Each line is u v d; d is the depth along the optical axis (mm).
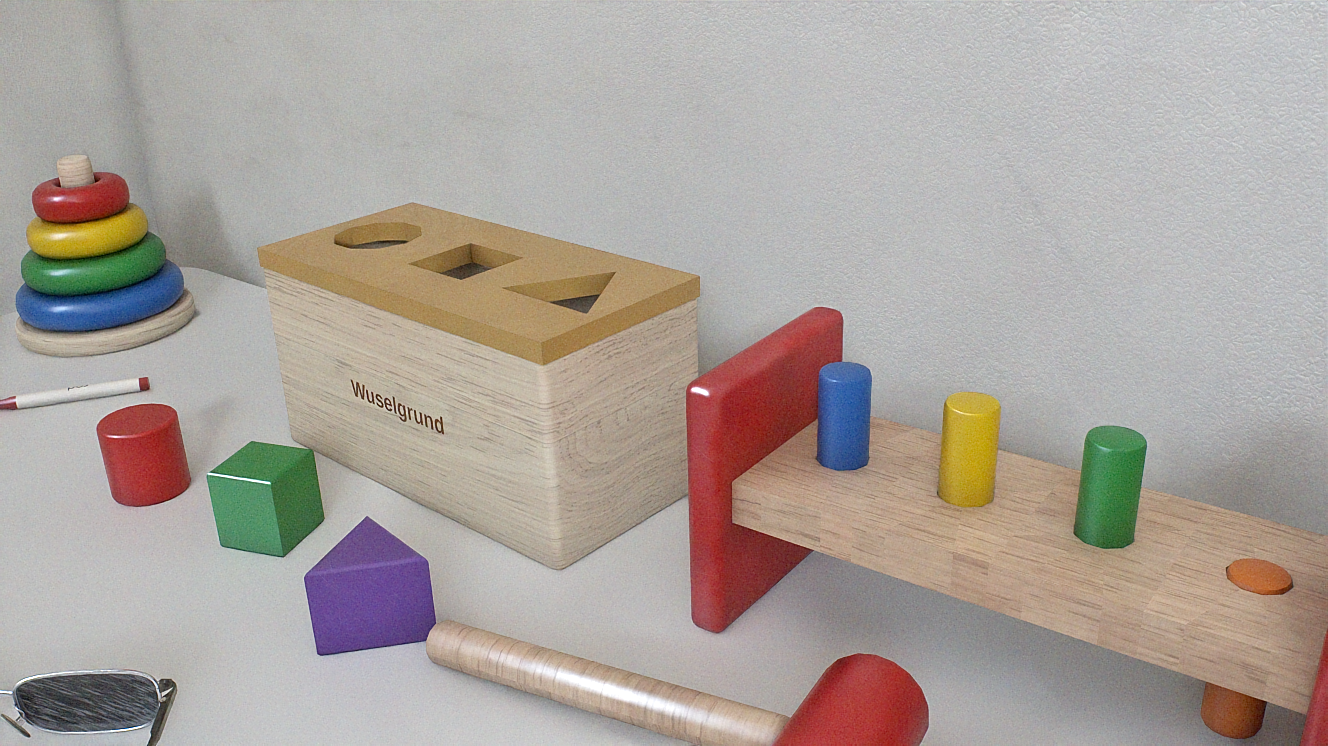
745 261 658
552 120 711
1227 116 482
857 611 511
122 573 555
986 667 474
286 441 672
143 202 1025
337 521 592
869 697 400
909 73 562
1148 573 409
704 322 690
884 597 520
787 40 596
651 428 568
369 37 787
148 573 554
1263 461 519
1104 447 412
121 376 762
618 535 570
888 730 394
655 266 582
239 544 567
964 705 454
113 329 798
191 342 810
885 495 462
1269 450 516
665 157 668
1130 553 420
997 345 581
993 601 422
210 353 791
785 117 612
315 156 866
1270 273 492
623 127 680
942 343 599
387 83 791
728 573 490
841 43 579
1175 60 488
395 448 601
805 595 523
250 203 937
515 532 556
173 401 725
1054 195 538
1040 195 542
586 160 705
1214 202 497
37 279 787
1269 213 485
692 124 649
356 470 634
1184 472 543
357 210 856
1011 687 463
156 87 967
